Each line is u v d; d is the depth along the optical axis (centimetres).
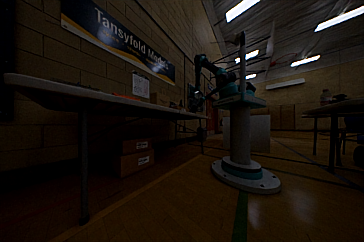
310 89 761.7
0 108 63.4
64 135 86.9
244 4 364.2
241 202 55.2
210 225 42.6
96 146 105.0
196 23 304.8
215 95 472.6
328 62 707.5
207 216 46.8
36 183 73.8
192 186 70.0
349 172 90.8
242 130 80.7
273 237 38.0
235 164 81.1
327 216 46.8
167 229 41.0
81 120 45.5
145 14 155.1
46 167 78.0
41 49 77.5
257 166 77.0
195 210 50.1
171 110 87.0
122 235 38.7
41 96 47.2
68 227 41.8
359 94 630.0
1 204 54.1
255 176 71.8
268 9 453.1
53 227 41.8
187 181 76.3
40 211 49.5
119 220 44.9
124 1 129.1
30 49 73.5
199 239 37.3
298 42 649.6
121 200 56.8
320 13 478.8
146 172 91.1
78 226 42.1
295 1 435.7
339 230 40.5
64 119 87.0
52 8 81.8
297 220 44.8
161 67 182.0
